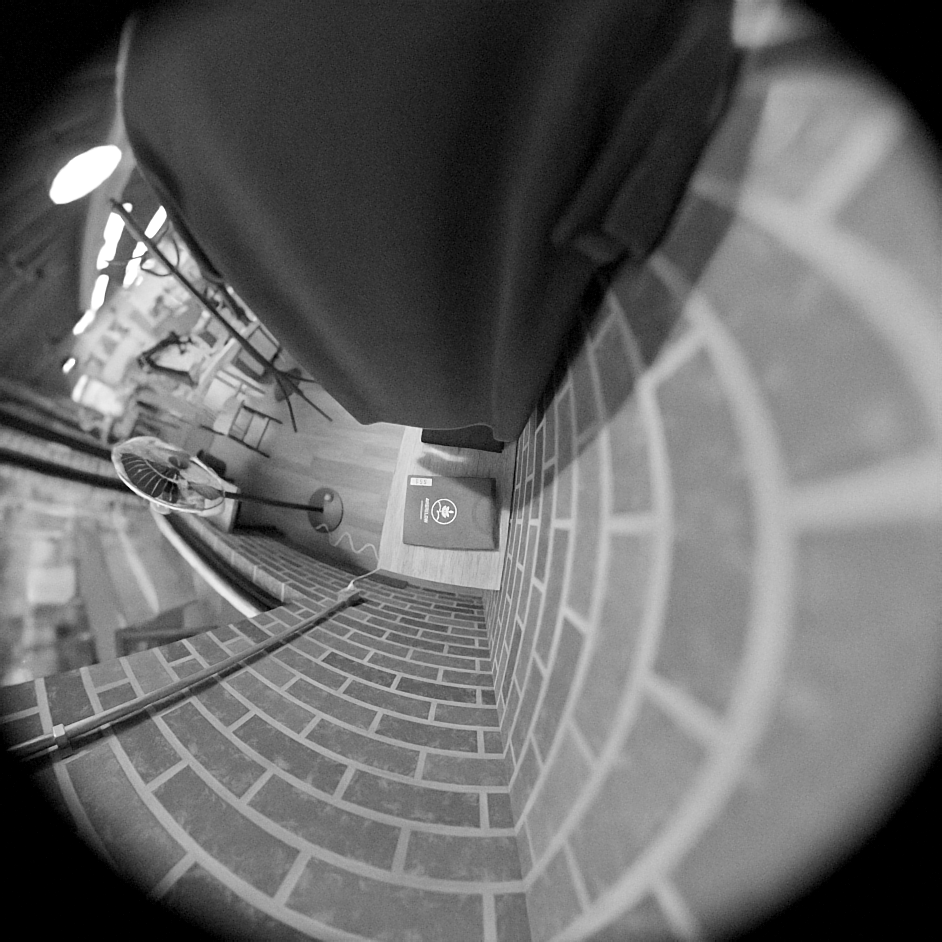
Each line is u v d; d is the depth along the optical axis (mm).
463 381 343
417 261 136
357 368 303
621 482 155
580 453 246
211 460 1078
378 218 96
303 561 890
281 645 280
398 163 58
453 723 221
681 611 64
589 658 119
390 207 88
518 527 527
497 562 616
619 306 161
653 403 123
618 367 171
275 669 202
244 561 582
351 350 254
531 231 106
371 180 67
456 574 601
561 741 83
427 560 613
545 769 69
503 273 163
